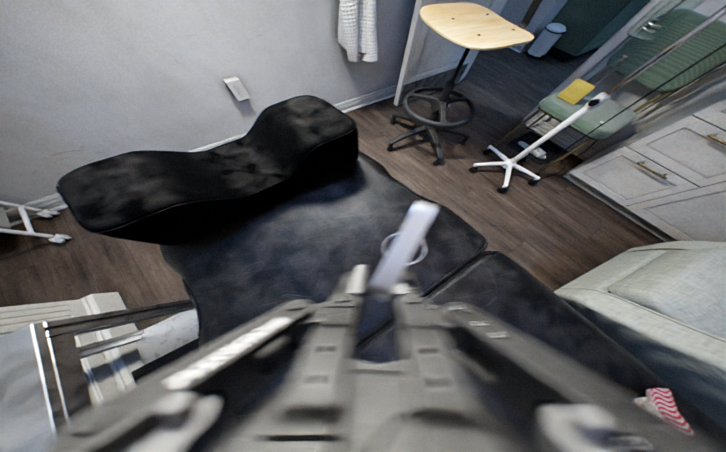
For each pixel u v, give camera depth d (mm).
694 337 553
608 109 1132
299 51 1061
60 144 878
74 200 310
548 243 1235
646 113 1208
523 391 56
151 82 860
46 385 332
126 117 917
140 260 1011
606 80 1233
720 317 616
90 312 806
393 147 1475
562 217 1326
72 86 754
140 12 692
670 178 1056
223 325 377
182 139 1133
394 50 1366
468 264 490
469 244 489
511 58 2167
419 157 1454
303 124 414
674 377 613
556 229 1283
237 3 794
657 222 1222
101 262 993
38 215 1057
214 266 418
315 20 980
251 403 336
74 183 320
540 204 1358
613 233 1304
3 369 334
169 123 1030
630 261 935
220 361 55
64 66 705
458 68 993
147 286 964
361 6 905
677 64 967
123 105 877
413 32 1155
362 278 107
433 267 456
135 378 638
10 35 605
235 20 833
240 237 444
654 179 1108
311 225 467
